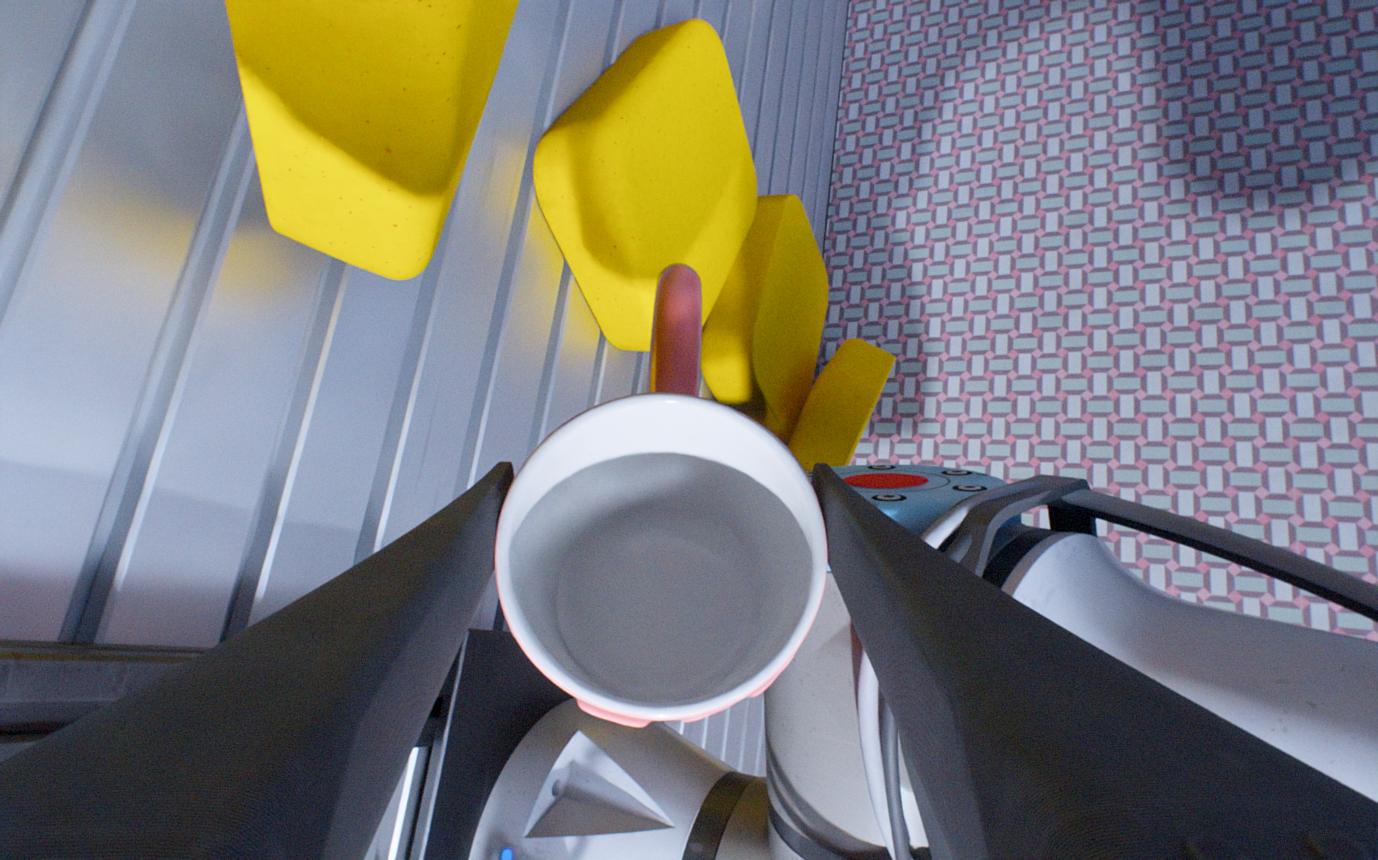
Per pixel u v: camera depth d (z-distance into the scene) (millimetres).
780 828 260
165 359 234
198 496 232
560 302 407
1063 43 798
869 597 131
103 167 208
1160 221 707
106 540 220
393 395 300
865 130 868
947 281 777
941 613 107
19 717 173
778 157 704
